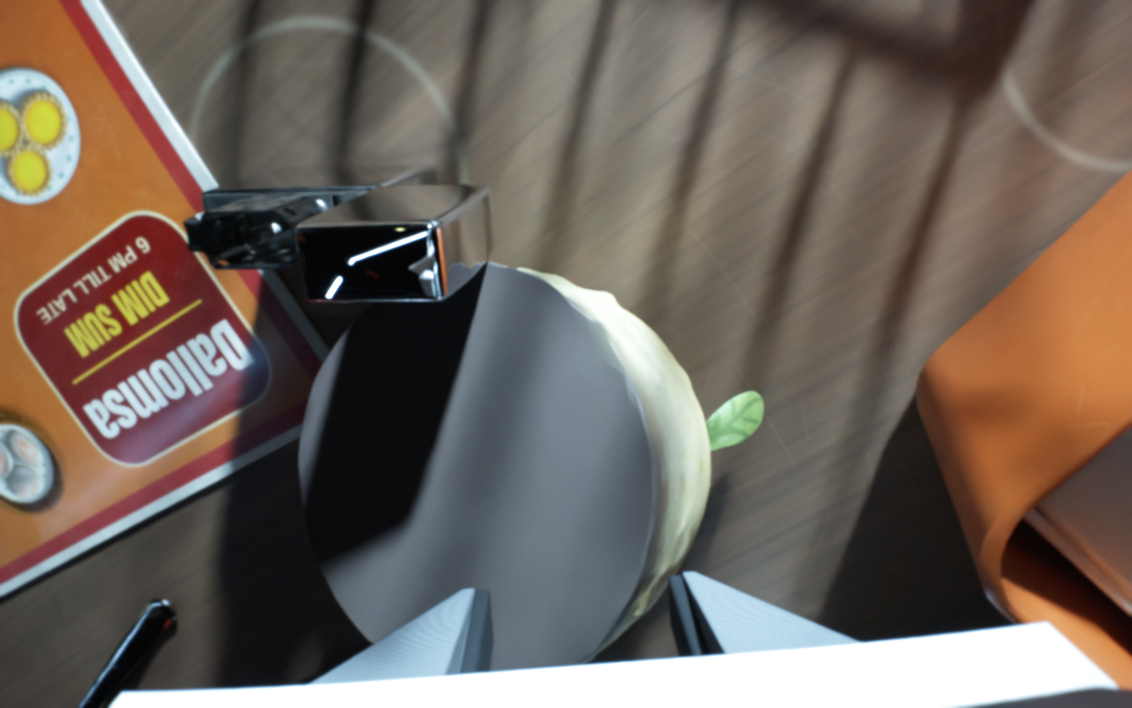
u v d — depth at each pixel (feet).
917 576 0.682
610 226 0.623
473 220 0.453
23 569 0.848
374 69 0.612
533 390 0.473
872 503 0.666
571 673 0.176
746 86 0.574
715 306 0.631
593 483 0.452
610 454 0.447
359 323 0.542
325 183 0.545
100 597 0.846
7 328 0.744
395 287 0.415
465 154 0.623
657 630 0.743
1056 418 0.417
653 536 0.438
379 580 0.530
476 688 0.173
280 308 0.689
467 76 0.603
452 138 0.620
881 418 0.640
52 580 0.851
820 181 0.587
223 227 0.505
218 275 0.688
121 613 0.848
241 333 0.704
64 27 0.636
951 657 0.170
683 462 0.476
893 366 0.624
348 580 0.543
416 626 0.331
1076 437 0.393
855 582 0.693
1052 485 0.391
